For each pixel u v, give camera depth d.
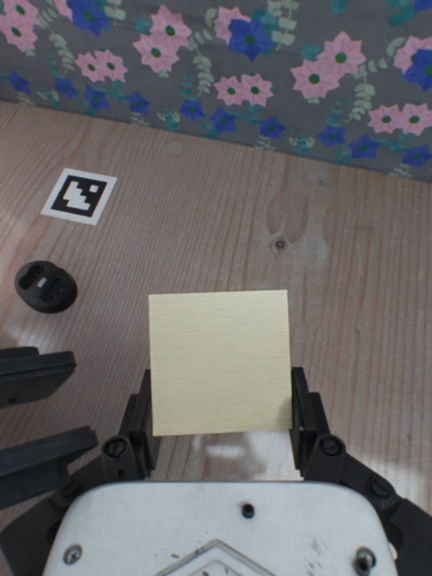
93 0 0.456
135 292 0.507
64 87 0.599
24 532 0.130
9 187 0.585
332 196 0.566
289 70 0.471
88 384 0.458
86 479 0.145
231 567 0.099
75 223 0.554
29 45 0.542
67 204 0.569
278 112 0.533
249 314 0.172
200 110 0.568
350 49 0.428
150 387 0.176
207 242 0.537
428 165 0.543
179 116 0.590
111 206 0.566
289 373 0.172
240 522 0.109
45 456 0.110
